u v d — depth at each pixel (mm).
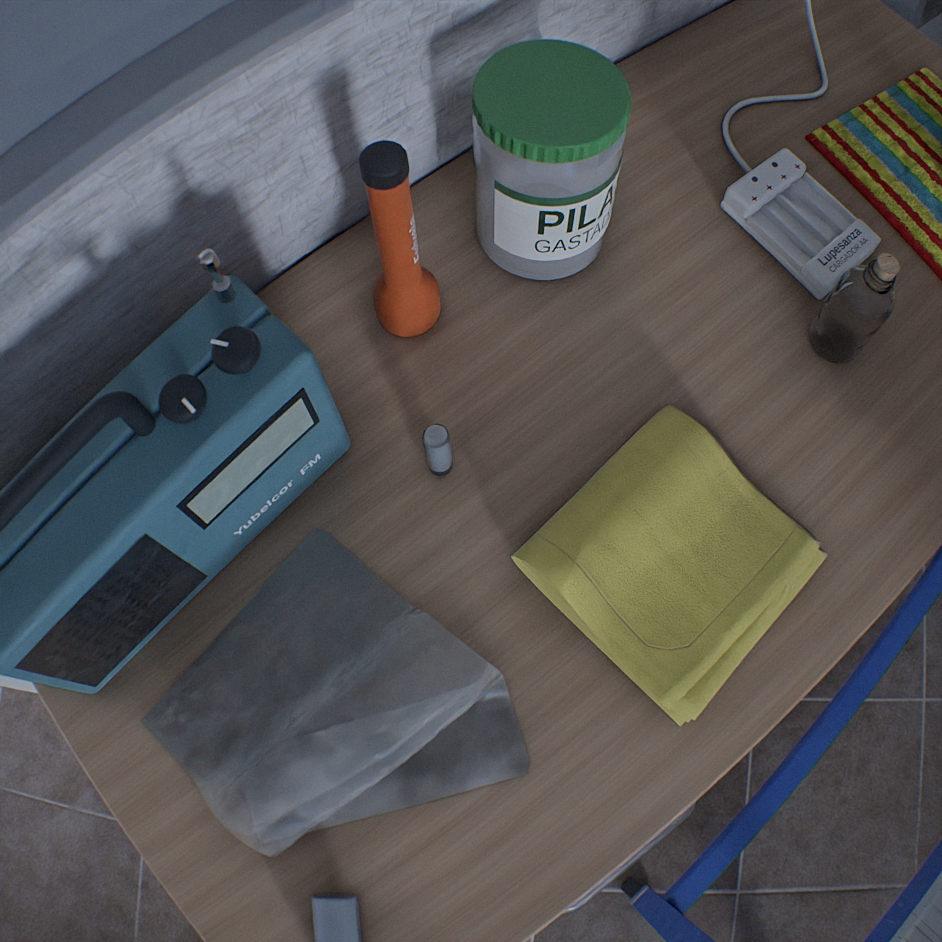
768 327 550
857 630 481
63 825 1217
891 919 509
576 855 443
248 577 500
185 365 404
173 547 427
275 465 456
